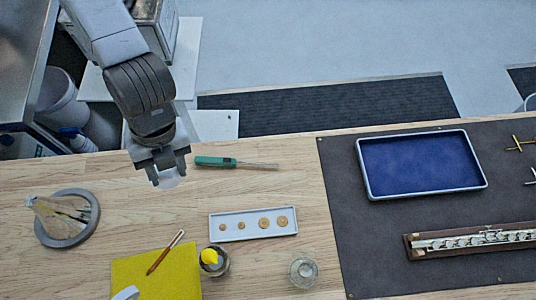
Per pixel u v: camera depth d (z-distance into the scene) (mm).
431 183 832
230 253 766
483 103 1903
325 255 763
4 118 858
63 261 759
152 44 920
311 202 819
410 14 2220
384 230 784
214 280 740
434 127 908
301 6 2255
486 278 737
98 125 1612
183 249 769
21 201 822
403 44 2102
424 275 740
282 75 1994
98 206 803
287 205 816
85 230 774
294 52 2074
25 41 974
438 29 2159
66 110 1451
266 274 746
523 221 793
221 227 784
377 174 843
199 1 2279
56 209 717
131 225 795
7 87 901
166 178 597
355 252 762
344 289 731
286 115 1864
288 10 2238
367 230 784
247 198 824
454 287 729
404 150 873
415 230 784
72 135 1370
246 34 2142
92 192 832
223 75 1995
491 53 2067
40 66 957
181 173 612
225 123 1827
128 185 840
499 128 906
